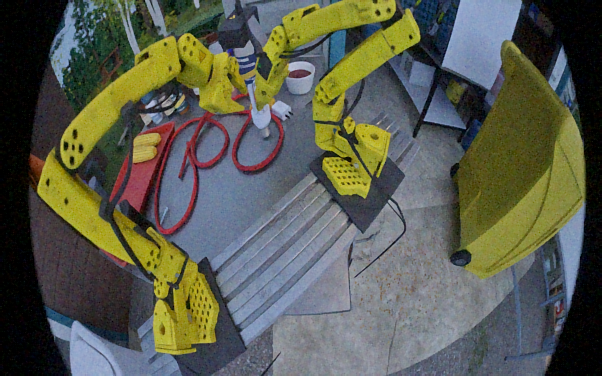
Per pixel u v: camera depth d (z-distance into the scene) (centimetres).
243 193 33.9
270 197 33.3
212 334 17.5
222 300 20.7
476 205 83.7
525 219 38.3
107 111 5.4
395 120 175.8
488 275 80.6
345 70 16.2
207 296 19.2
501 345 51.8
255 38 21.8
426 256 108.6
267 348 88.4
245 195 33.7
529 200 32.8
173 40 9.8
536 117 24.9
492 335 61.9
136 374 36.3
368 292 102.5
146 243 10.6
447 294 92.3
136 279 100.0
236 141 39.1
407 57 166.9
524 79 30.6
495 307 72.8
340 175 27.2
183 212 32.2
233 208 32.4
